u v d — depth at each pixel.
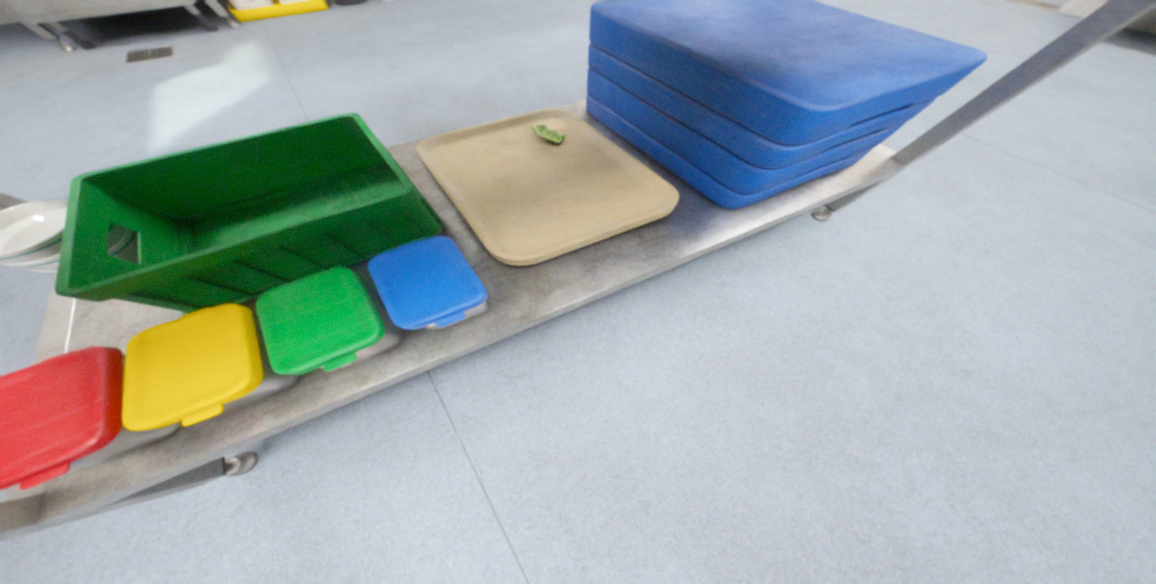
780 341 0.607
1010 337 0.611
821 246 0.738
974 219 0.786
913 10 1.599
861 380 0.565
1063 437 0.514
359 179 0.554
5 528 0.275
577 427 0.523
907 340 0.607
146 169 0.415
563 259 0.459
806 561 0.429
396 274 0.364
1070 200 0.824
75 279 0.312
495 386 0.560
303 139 0.471
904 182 0.864
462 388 0.558
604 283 0.436
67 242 0.332
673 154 0.535
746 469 0.489
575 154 0.564
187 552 0.435
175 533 0.447
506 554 0.434
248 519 0.455
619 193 0.507
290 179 0.515
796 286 0.676
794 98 0.334
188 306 0.375
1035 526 0.450
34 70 1.240
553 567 0.426
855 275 0.692
